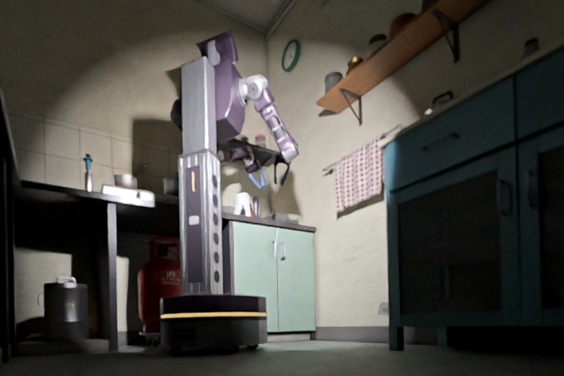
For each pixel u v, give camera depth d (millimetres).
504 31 1452
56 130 2188
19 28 2104
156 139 2514
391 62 1838
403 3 1860
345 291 2258
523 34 1395
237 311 1483
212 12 2761
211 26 2755
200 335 1454
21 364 1241
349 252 2223
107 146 2339
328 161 2377
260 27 2976
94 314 2284
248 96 1688
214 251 1561
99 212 1964
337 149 2302
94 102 2309
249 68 2926
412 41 1703
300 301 2411
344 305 2268
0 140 1196
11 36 2082
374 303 2057
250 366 1033
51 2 2193
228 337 1465
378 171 1933
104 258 1940
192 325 1461
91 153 2288
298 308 2401
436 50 1707
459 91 1615
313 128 2506
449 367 913
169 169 2553
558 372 788
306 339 2480
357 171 2041
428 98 1747
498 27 1471
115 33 2385
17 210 1902
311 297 2461
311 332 2482
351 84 2001
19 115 2090
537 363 952
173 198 2070
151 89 2503
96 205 1851
